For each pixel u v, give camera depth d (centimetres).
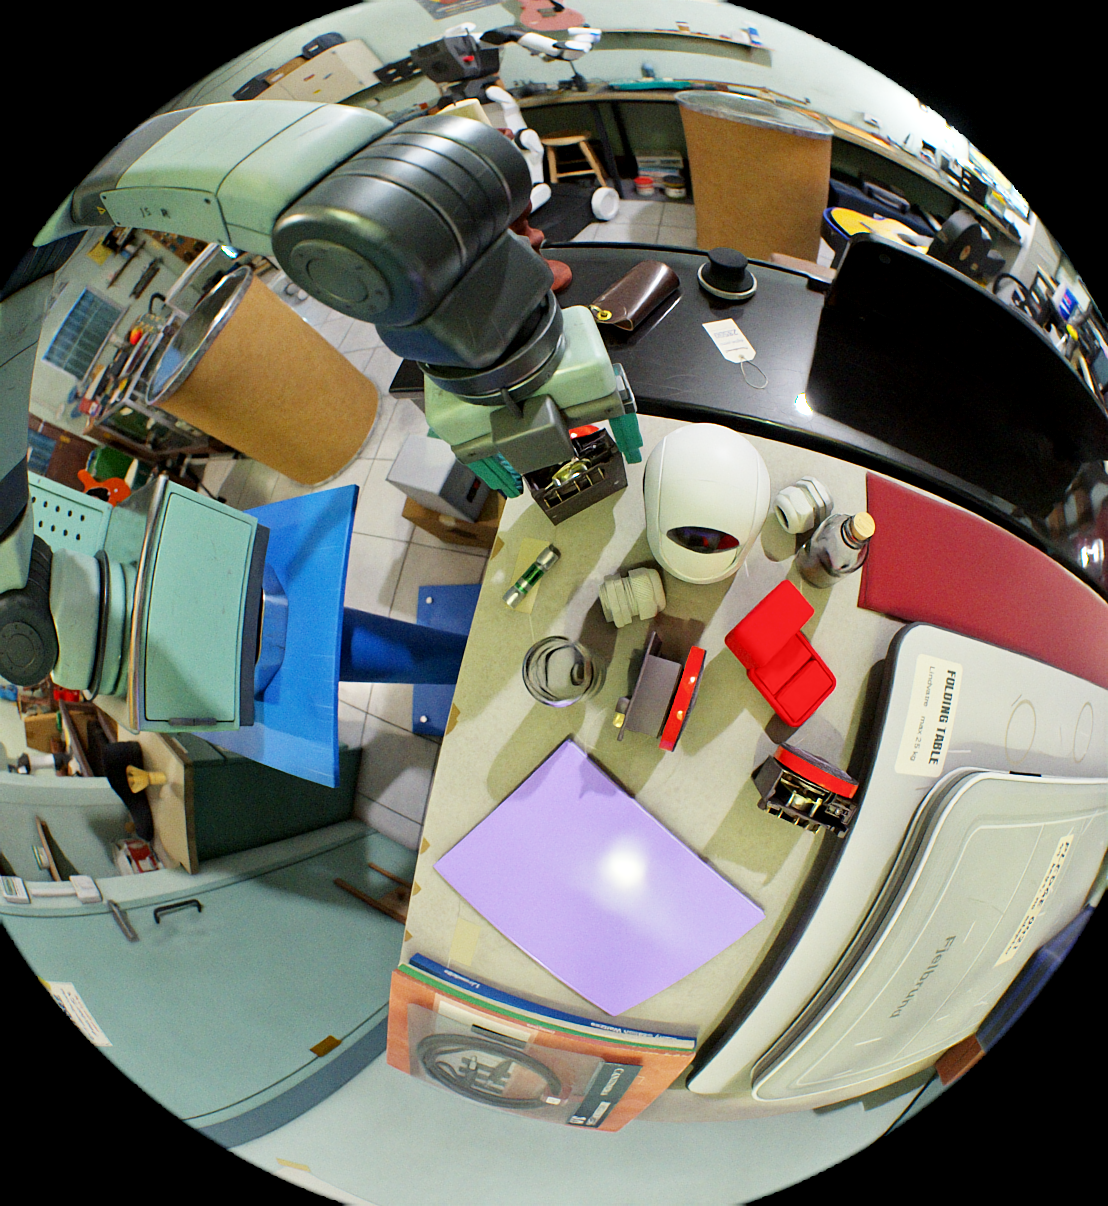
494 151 8.0
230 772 86.6
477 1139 22.8
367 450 164.9
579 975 28.3
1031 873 10.4
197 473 210.1
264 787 98.9
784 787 24.8
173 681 32.2
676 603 32.8
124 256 143.9
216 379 93.4
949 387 28.2
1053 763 14.9
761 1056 18.6
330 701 47.1
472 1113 29.9
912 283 19.9
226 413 107.3
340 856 110.7
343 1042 39.4
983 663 20.8
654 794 30.9
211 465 205.0
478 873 32.2
